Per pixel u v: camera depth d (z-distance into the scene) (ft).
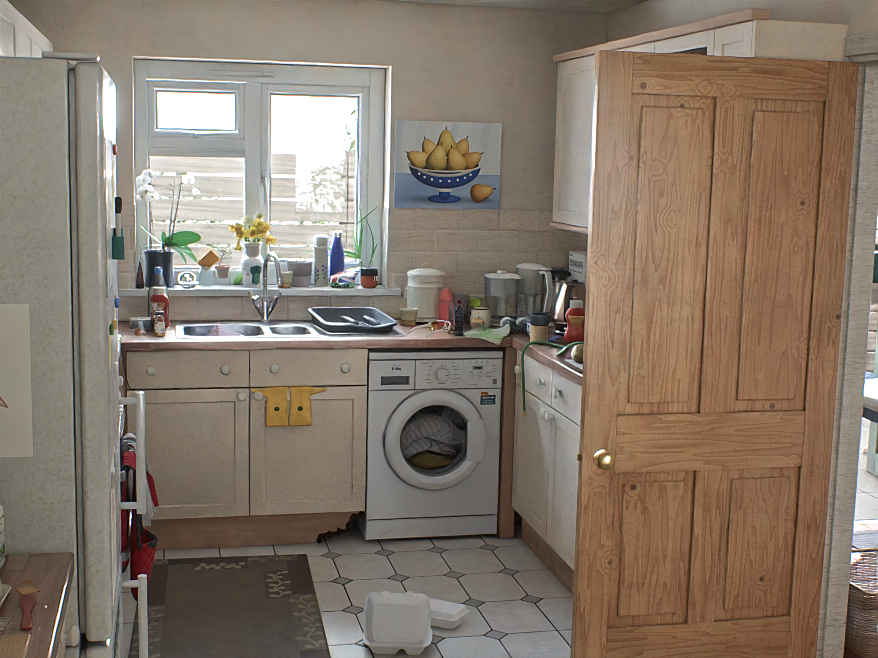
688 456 12.213
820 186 12.106
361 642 13.777
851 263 12.433
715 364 12.132
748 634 12.669
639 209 11.729
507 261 19.044
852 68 11.996
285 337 16.696
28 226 7.424
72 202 7.499
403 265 18.682
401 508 17.317
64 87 7.354
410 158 18.426
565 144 17.733
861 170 12.281
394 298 18.727
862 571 15.000
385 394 17.020
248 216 18.427
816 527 12.663
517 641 13.912
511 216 18.952
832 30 12.154
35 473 7.649
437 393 17.046
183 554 16.623
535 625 14.403
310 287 18.545
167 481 16.490
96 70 7.383
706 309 12.023
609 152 11.560
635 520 12.202
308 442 16.849
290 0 17.756
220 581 15.556
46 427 7.623
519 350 16.866
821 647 13.049
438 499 17.421
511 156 18.839
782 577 12.704
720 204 11.894
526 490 16.874
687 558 12.421
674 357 12.037
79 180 7.459
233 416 16.562
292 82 18.416
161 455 16.420
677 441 12.161
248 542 17.015
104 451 7.732
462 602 15.100
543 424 16.091
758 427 12.341
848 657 13.653
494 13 18.454
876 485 21.069
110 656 7.942
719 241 11.948
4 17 11.645
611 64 11.439
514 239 19.017
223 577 15.705
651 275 11.856
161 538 16.732
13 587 6.997
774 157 11.965
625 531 12.195
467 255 18.885
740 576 12.564
